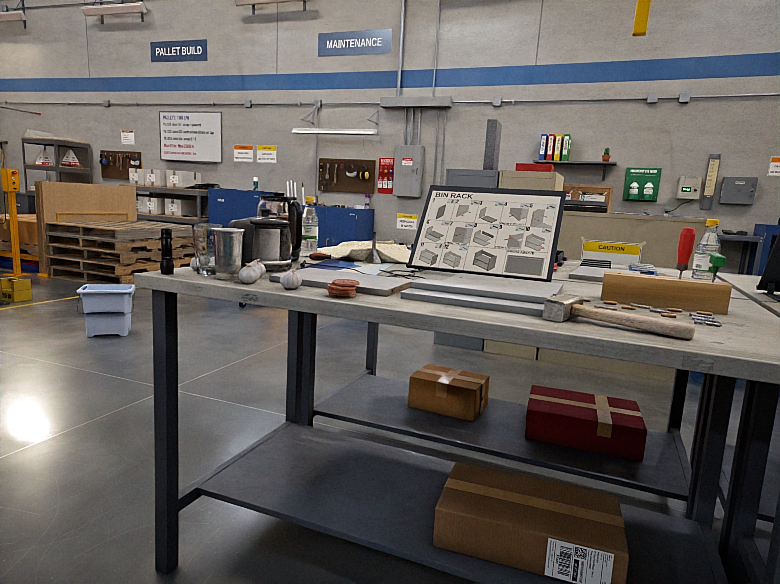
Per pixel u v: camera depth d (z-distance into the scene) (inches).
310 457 71.89
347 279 49.81
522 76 256.32
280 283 53.06
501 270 63.61
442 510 54.09
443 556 53.70
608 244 139.46
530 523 52.73
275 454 72.20
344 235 278.81
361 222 280.67
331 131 282.14
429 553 54.01
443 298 47.26
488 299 47.35
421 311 43.67
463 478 60.29
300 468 68.92
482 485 59.07
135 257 222.91
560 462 74.74
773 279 64.00
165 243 53.84
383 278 56.05
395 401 93.21
